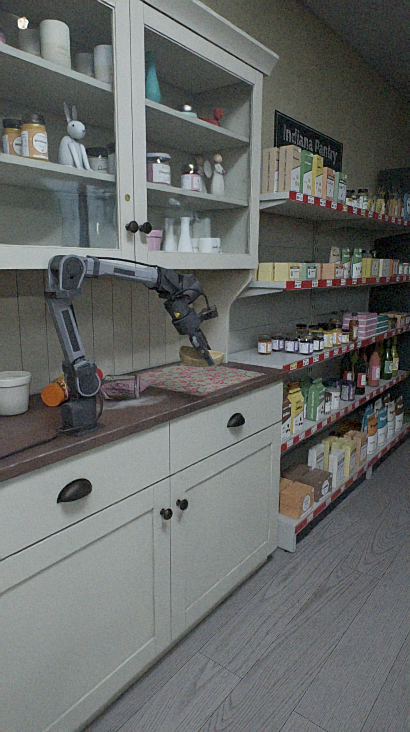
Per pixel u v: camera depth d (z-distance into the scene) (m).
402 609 1.858
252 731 1.369
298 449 3.085
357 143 3.417
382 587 1.984
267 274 2.116
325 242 3.084
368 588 1.977
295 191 1.985
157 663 1.598
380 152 3.787
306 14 2.661
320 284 2.281
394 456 3.348
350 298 3.531
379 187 3.697
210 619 1.797
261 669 1.578
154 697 1.473
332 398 2.688
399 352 3.786
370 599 1.912
